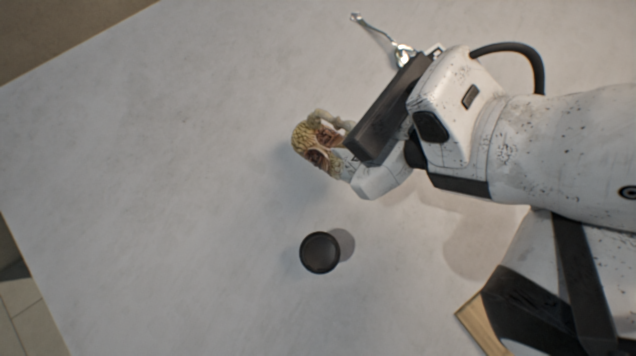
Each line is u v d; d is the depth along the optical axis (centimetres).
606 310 12.7
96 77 52.9
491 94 18.3
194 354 42.0
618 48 56.7
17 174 48.1
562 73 55.0
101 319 42.9
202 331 42.8
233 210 47.3
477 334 42.3
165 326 42.8
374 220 47.4
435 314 44.0
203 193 47.9
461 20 57.6
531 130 15.0
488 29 57.2
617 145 11.9
